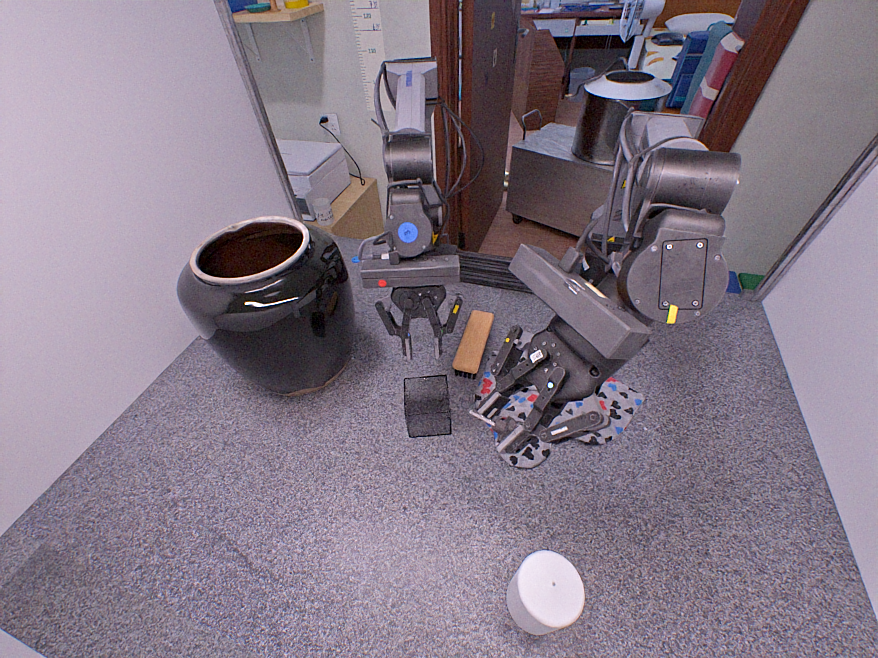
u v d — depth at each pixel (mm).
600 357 310
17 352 560
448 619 480
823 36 1005
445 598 495
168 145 709
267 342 553
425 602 493
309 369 636
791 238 1383
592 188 2015
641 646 450
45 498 623
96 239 628
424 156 450
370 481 607
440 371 748
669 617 467
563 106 4024
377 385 735
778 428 623
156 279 740
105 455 669
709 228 235
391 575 517
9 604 522
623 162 581
